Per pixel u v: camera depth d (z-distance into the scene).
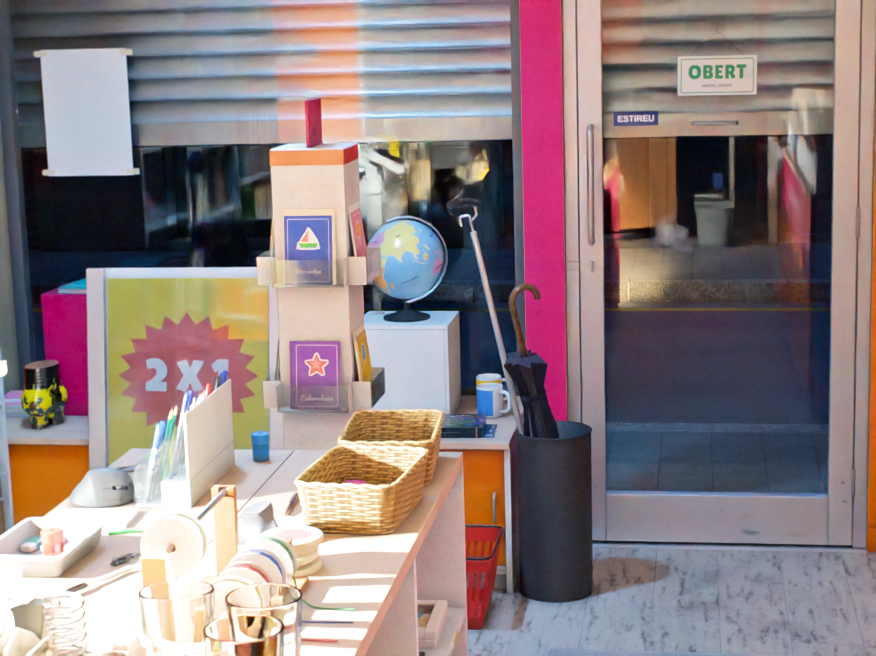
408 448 3.105
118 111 5.663
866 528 5.413
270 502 2.837
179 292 5.087
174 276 5.090
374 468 3.124
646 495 5.504
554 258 5.374
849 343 5.313
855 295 5.284
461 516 3.432
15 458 5.265
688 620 4.834
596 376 5.455
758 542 5.476
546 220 5.356
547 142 5.310
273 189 3.610
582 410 5.484
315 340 3.658
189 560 2.363
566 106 5.310
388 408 5.326
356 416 3.390
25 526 2.887
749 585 5.111
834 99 5.185
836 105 5.184
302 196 3.603
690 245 5.349
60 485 5.259
